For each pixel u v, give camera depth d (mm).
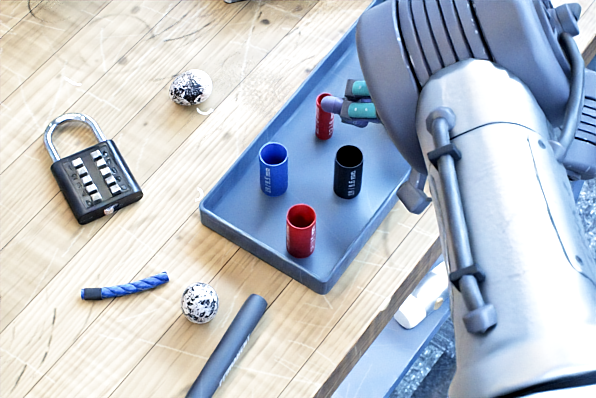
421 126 521
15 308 843
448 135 498
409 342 1584
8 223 880
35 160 909
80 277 857
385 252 869
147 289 852
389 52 531
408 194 801
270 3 993
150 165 908
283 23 982
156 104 938
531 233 462
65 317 840
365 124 866
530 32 509
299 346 830
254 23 981
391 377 1558
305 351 828
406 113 530
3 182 899
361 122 861
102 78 951
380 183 897
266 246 846
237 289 853
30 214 884
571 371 420
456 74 515
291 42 971
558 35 539
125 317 840
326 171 902
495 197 477
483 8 516
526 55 511
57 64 958
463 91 509
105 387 813
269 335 834
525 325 436
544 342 427
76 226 879
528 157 487
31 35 973
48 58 961
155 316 841
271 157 881
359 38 543
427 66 525
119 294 844
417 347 1580
